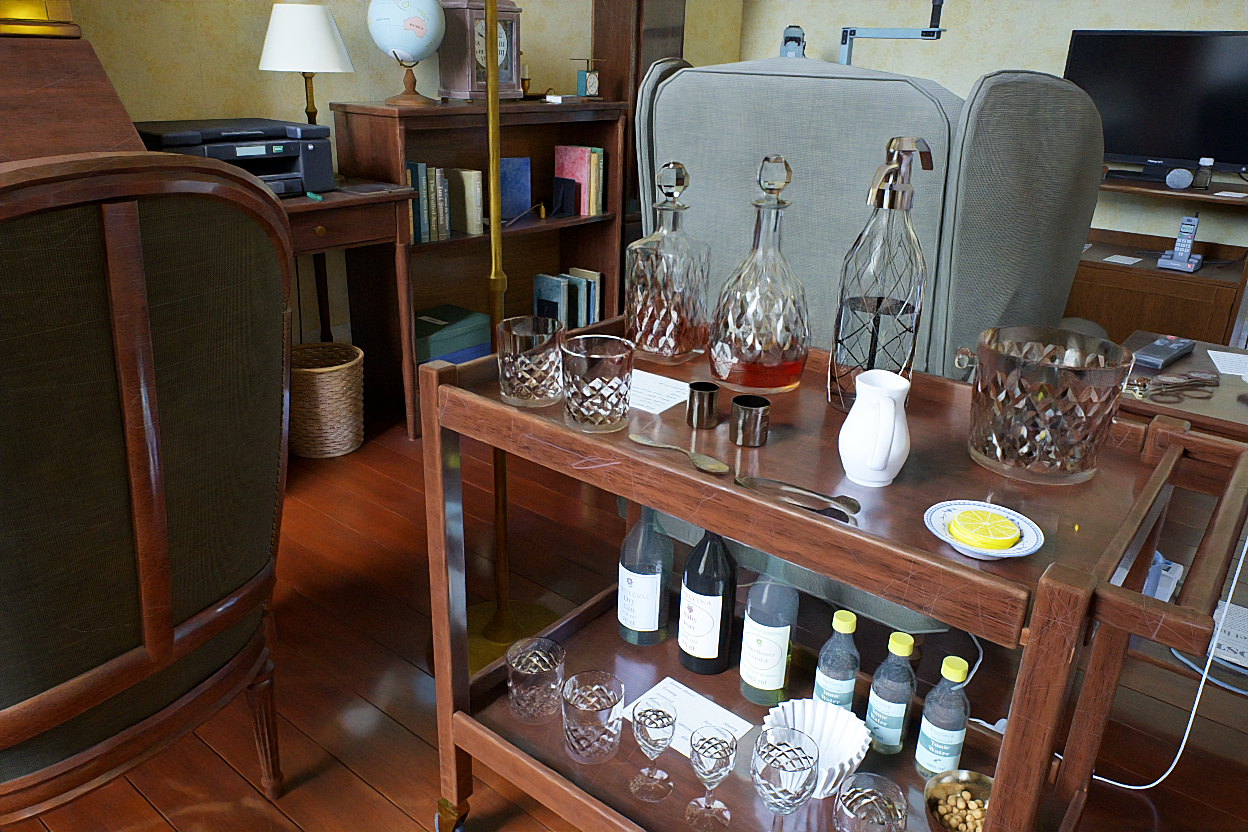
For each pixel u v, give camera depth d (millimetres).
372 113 2543
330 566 2008
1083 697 1060
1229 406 1339
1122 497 871
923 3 3721
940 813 1034
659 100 1497
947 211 1261
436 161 3003
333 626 1801
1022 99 1256
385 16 2516
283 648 1731
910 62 3816
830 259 1392
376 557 2050
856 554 730
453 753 1212
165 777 1419
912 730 1222
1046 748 675
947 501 808
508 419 954
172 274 909
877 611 1518
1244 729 1602
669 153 1517
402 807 1378
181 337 940
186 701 1120
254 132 2174
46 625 926
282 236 1046
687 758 1160
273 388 1116
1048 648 653
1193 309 3002
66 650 955
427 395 1036
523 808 1383
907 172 963
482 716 1221
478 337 2975
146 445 928
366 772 1442
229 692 1191
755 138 1386
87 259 828
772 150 1375
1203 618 608
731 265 1512
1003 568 740
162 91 2320
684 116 1462
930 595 698
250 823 1341
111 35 2197
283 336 1140
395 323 2760
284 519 2200
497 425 968
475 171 2853
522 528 2195
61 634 943
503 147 3219
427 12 2538
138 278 863
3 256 772
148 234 872
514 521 2227
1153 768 1505
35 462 853
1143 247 3420
